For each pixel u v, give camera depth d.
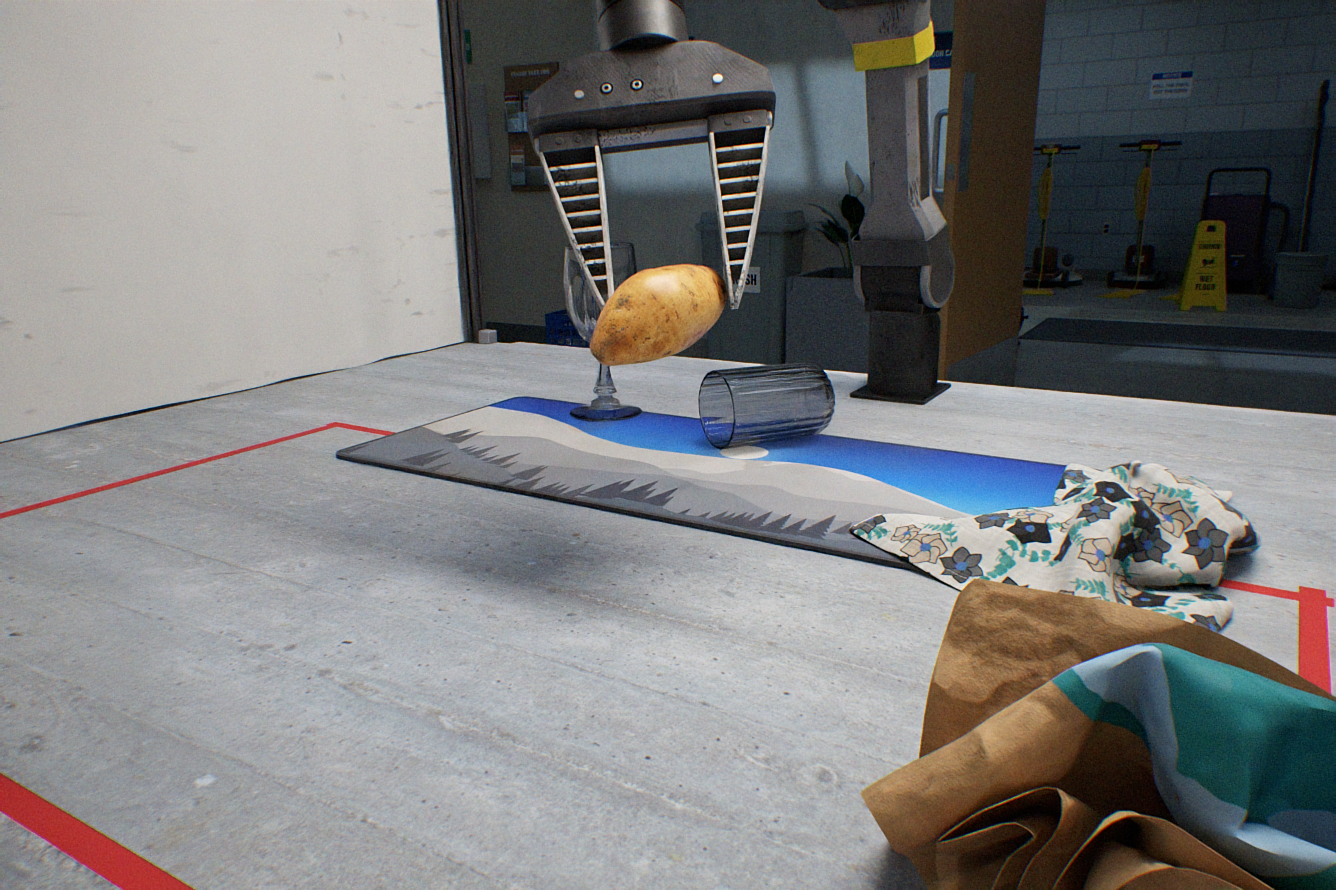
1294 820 0.257
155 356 1.020
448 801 0.370
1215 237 6.814
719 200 0.562
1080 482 0.687
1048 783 0.258
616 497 0.699
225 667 0.475
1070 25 8.379
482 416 0.943
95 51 0.934
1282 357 5.190
